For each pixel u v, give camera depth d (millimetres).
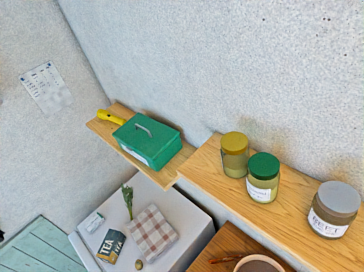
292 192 497
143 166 833
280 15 348
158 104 842
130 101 1029
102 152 1363
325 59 341
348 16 291
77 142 1227
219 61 495
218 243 1001
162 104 819
